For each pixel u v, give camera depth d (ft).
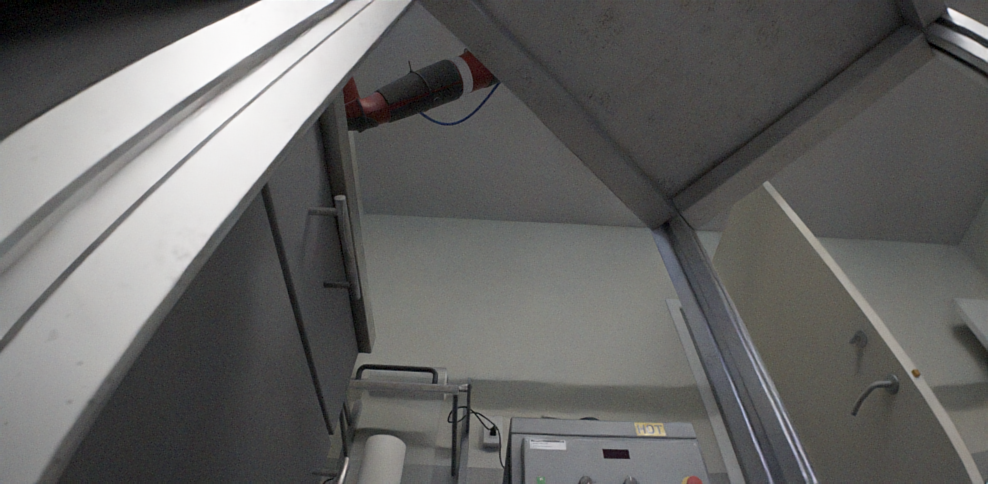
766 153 1.735
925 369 7.062
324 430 2.079
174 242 0.276
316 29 0.629
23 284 0.219
